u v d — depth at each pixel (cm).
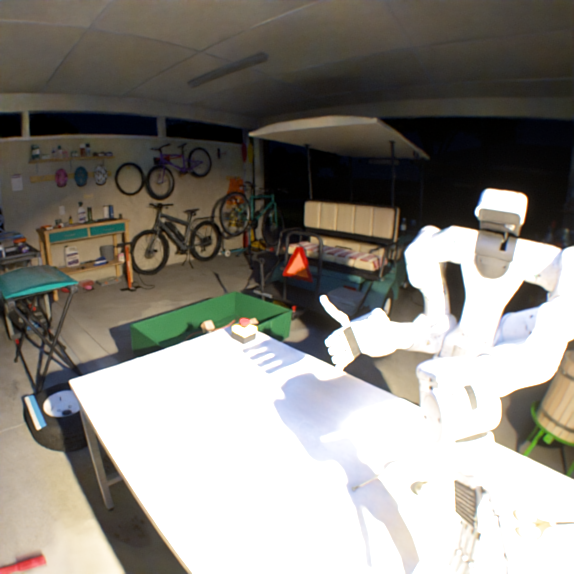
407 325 75.6
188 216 529.2
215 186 547.7
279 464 57.7
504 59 141.1
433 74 221.2
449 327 71.6
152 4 173.1
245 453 62.2
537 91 164.8
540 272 41.0
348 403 72.6
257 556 38.8
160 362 102.5
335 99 388.1
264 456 60.6
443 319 72.3
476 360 35.8
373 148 256.0
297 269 230.2
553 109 165.1
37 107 348.7
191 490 54.1
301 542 39.7
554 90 148.2
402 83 270.6
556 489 27.7
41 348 261.7
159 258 516.1
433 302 75.8
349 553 35.3
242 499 50.7
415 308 284.3
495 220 49.1
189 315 208.6
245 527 44.7
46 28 189.8
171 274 466.9
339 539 38.3
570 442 60.8
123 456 63.9
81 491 123.9
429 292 75.9
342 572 32.5
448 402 29.2
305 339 249.3
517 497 30.9
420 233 75.9
